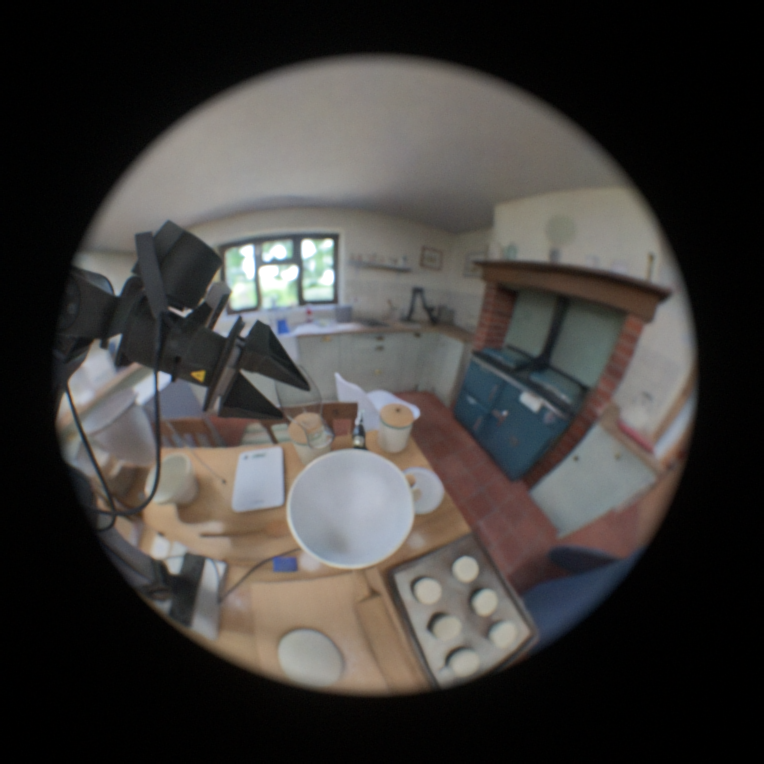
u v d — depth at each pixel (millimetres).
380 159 585
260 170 508
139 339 54
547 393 746
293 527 222
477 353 1316
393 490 365
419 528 319
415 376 2103
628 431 256
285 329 1563
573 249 457
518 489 923
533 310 1145
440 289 2197
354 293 1898
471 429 1412
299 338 1425
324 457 384
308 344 1483
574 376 846
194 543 159
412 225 1631
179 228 52
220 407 146
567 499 516
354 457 413
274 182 691
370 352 1740
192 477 270
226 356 108
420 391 2262
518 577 357
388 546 225
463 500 942
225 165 328
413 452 552
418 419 1761
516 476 929
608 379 422
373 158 577
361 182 868
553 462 748
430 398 2121
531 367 1126
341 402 608
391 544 227
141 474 213
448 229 1672
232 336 118
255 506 309
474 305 1870
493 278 1112
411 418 505
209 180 377
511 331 1438
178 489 207
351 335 1577
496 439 1127
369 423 854
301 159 515
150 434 186
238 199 746
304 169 626
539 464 860
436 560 239
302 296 1865
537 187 411
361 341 1648
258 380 1479
